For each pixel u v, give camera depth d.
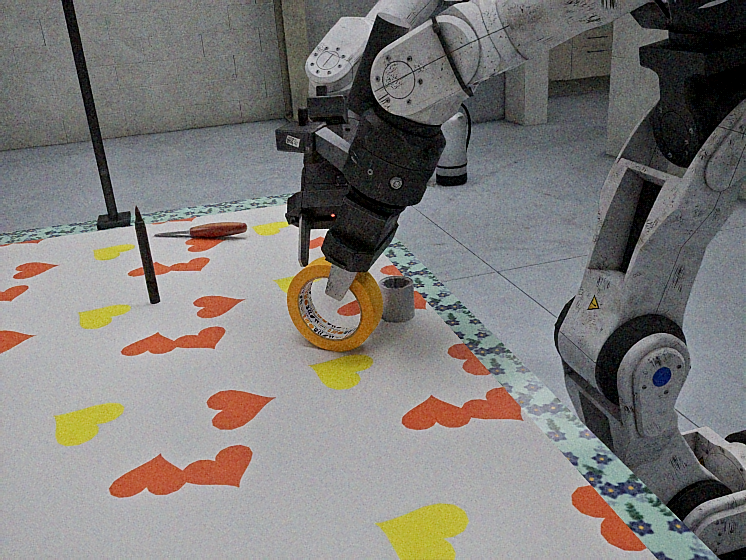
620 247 1.059
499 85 5.768
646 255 0.961
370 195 0.707
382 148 0.683
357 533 0.559
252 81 6.425
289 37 6.002
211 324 0.925
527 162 4.536
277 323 0.916
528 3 0.587
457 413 0.703
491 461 0.631
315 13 6.381
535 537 0.543
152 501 0.610
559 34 0.597
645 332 0.979
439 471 0.622
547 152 4.748
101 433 0.710
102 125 6.183
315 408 0.727
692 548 0.525
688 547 0.526
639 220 1.035
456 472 0.620
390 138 0.676
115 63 6.042
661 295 0.993
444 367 0.787
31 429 0.724
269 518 0.581
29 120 6.000
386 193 0.703
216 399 0.755
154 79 6.177
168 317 0.954
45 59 5.877
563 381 2.115
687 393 2.016
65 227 1.366
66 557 0.555
